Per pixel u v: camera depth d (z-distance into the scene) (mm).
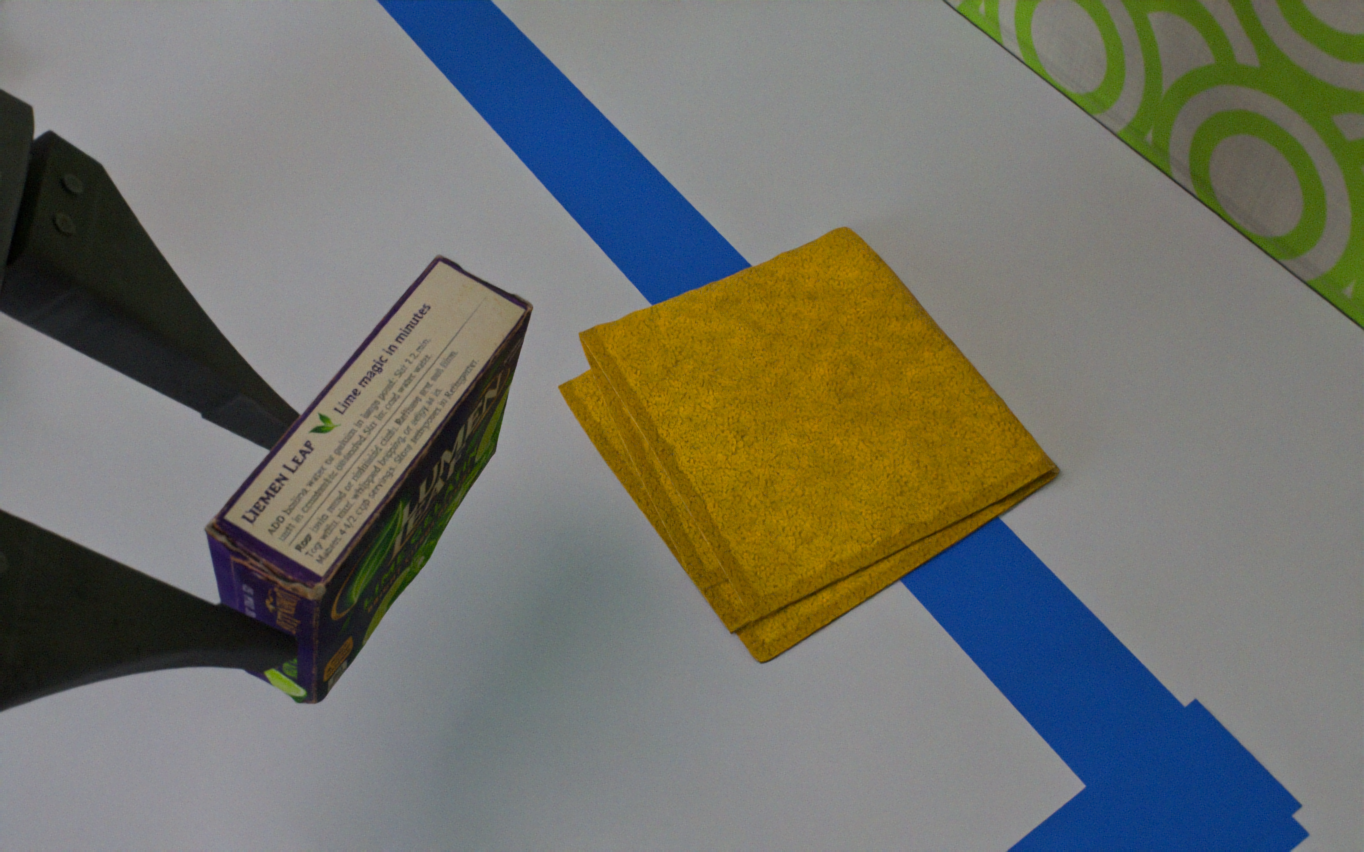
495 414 338
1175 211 467
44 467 440
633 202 486
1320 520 399
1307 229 434
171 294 286
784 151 495
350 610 297
